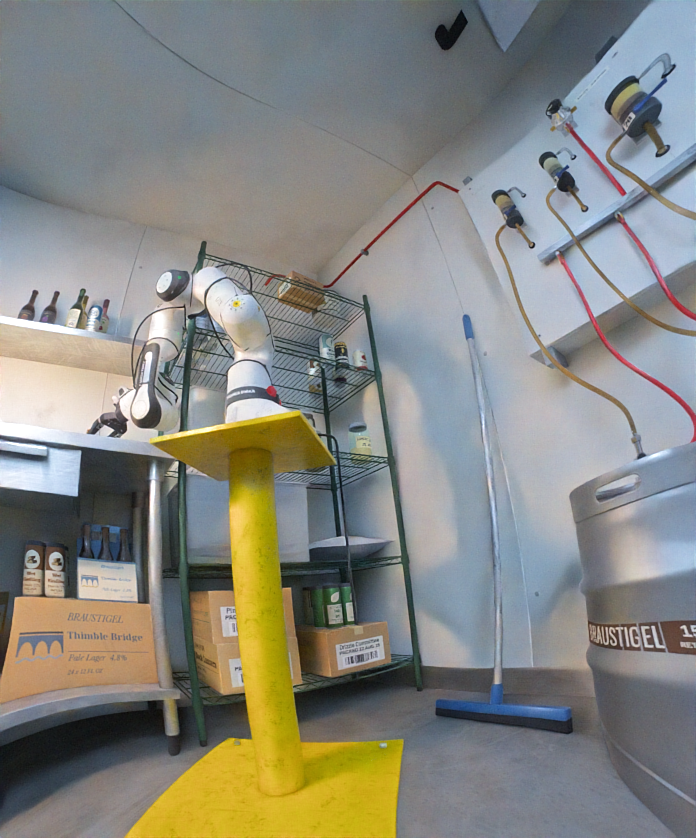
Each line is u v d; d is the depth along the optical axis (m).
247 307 0.942
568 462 1.093
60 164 1.438
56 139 1.347
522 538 1.188
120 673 0.869
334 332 2.298
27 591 0.837
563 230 1.021
